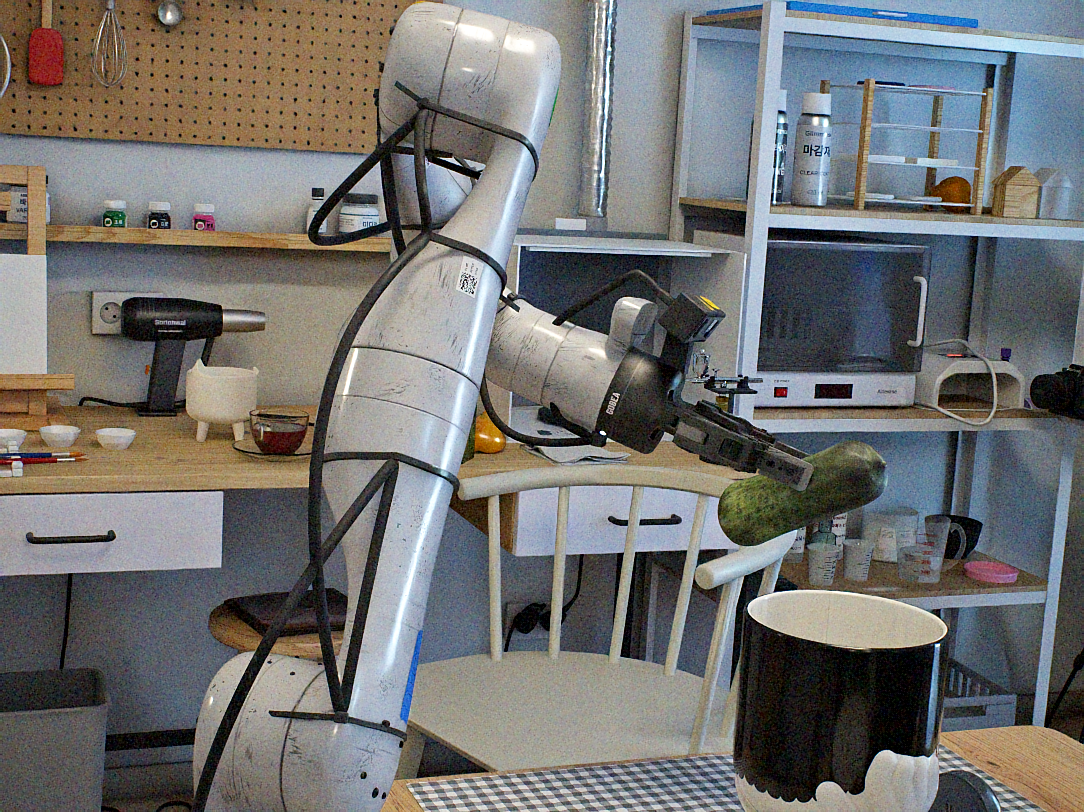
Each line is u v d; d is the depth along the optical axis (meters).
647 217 3.162
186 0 2.771
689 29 3.081
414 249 0.940
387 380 0.933
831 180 3.292
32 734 2.507
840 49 3.218
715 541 2.640
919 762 1.063
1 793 2.510
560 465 2.525
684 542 2.620
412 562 0.924
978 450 3.533
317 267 2.948
